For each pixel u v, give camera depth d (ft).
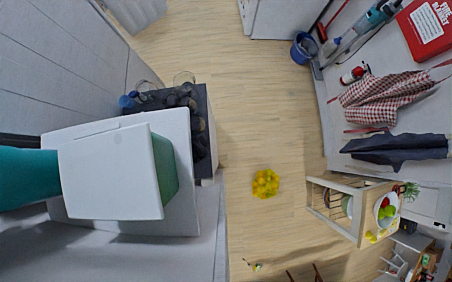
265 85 5.533
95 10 1.515
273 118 5.491
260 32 5.091
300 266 5.287
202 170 2.493
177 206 0.950
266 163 5.439
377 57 2.521
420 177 1.773
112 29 2.046
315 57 5.128
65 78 1.277
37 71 0.875
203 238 0.925
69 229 0.863
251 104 5.508
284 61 5.569
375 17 1.856
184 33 5.618
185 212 0.949
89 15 1.428
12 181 0.379
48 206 0.945
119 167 0.579
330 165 5.213
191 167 0.962
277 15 4.165
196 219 0.948
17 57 0.608
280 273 5.281
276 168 5.432
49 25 0.859
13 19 0.421
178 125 0.967
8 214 0.749
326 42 4.318
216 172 4.459
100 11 1.629
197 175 2.491
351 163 4.072
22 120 0.775
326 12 3.772
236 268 5.299
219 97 5.518
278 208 5.383
